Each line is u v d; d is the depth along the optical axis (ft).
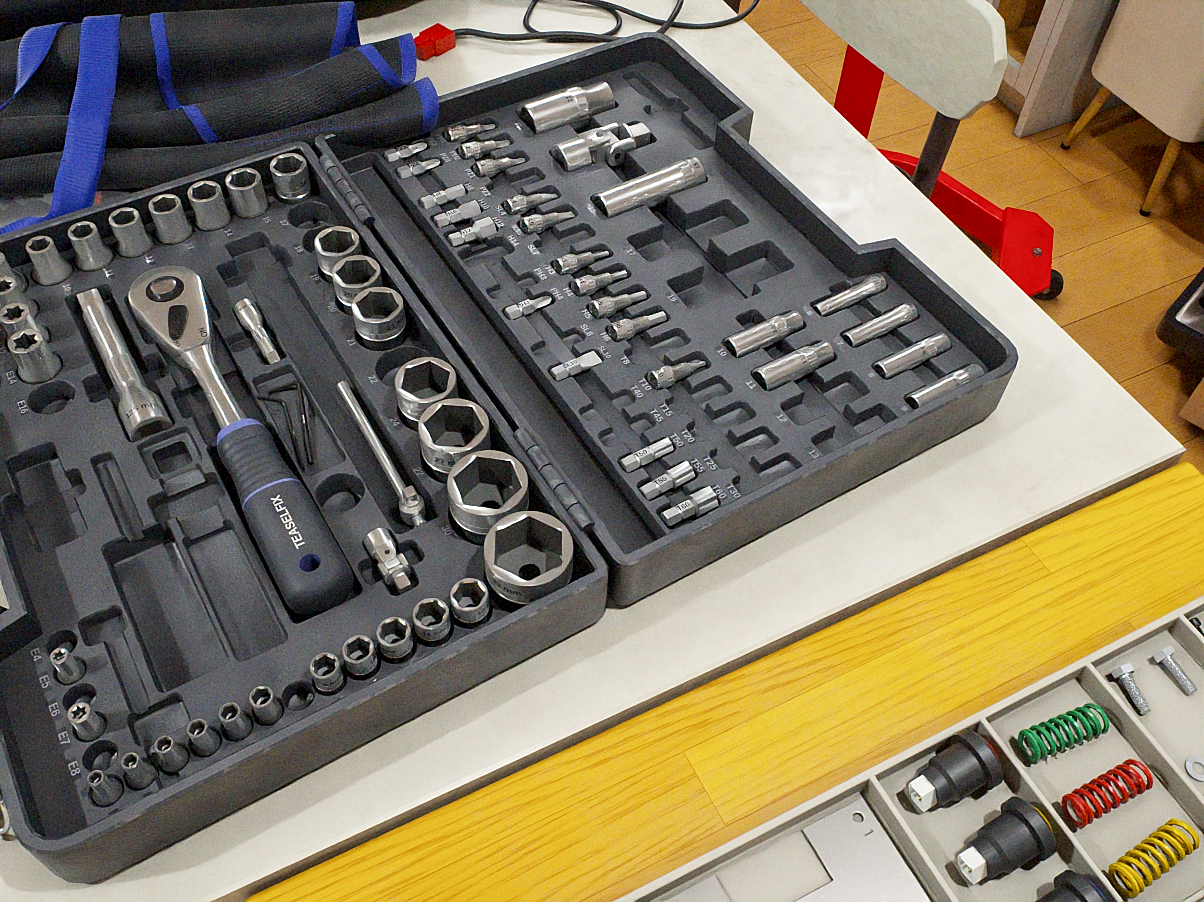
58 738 1.629
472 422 1.968
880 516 2.015
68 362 2.078
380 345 2.128
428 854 1.637
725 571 1.933
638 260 2.297
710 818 1.683
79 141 2.348
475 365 2.016
